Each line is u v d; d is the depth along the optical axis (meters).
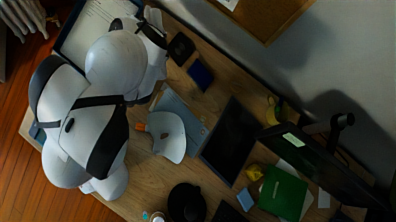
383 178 1.394
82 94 0.520
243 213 1.259
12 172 1.769
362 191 0.920
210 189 1.246
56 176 0.563
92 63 0.555
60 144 0.526
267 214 1.276
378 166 1.322
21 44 1.870
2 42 1.780
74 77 0.529
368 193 0.904
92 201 1.855
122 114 0.555
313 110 1.293
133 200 1.187
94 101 0.523
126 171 0.857
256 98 1.324
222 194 1.252
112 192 0.818
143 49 0.665
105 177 0.539
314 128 1.219
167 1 1.257
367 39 0.743
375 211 1.440
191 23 1.303
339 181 0.980
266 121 1.320
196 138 1.250
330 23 0.795
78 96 0.513
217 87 1.298
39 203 1.785
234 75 1.317
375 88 0.884
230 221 1.223
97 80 0.553
